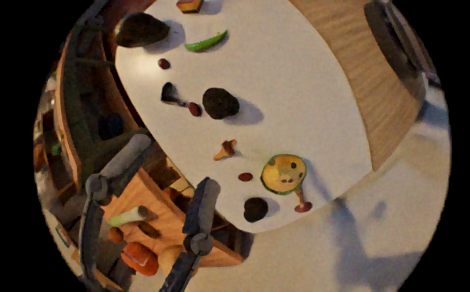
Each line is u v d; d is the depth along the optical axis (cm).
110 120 73.5
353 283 9.0
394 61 8.7
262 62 15.5
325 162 20.0
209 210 6.4
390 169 21.0
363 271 9.6
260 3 11.7
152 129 19.6
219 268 30.9
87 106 72.0
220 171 21.6
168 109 18.3
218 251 25.9
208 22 13.3
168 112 18.5
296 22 12.6
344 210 25.0
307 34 13.2
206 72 16.3
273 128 18.6
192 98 17.7
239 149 20.1
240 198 23.4
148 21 9.4
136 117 105.9
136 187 20.4
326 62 14.5
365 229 16.8
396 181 17.2
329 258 17.7
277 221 25.4
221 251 26.0
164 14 12.1
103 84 75.6
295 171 16.7
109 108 84.1
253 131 19.0
